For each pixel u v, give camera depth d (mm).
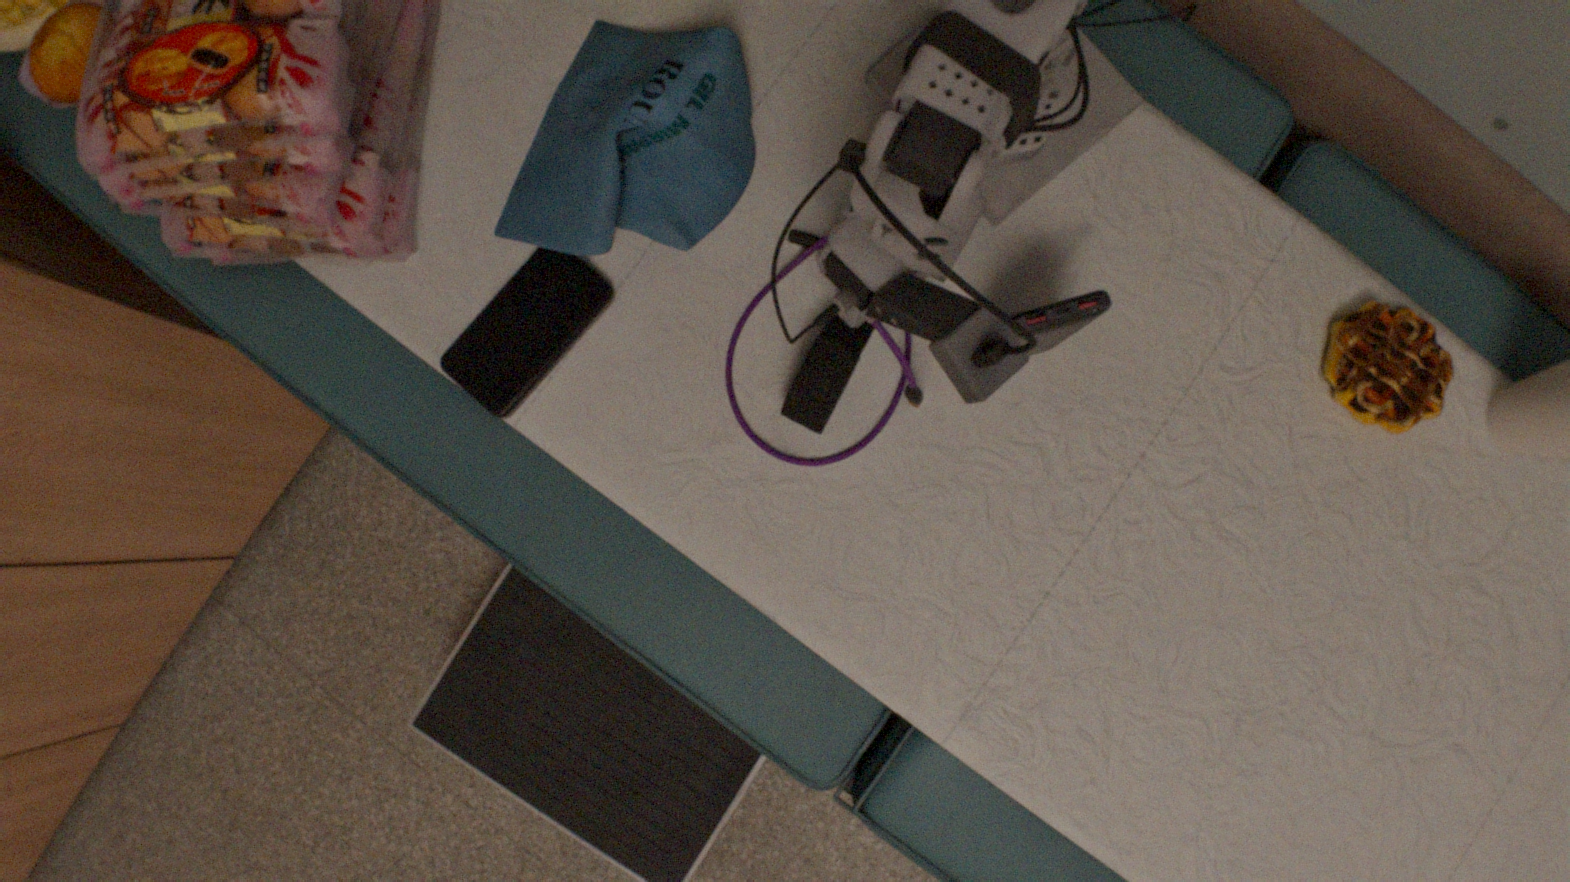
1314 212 703
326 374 690
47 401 778
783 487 682
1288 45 712
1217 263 698
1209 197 702
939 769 666
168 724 1350
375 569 1372
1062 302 565
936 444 685
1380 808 661
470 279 696
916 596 675
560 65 711
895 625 674
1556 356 693
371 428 687
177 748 1347
